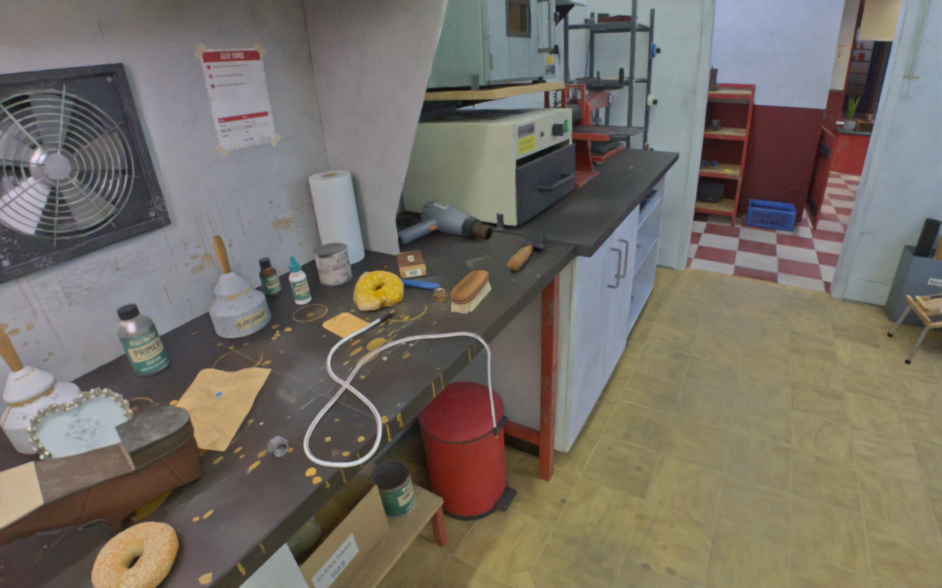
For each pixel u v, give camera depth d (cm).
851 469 149.9
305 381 72.7
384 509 123.1
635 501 148.8
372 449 59.2
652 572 125.5
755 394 191.6
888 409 174.4
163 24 75.9
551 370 136.2
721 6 348.3
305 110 108.0
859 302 254.8
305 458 57.6
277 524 48.7
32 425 48.3
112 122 72.1
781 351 218.3
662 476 157.2
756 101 365.6
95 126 74.5
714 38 361.7
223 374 74.4
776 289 277.2
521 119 127.6
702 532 135.5
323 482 54.2
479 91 117.1
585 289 135.7
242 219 99.5
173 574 42.6
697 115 263.2
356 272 111.1
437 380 73.0
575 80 247.9
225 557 44.6
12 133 64.2
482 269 108.6
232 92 90.7
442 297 94.4
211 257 94.7
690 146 274.2
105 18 67.7
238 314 84.3
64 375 72.9
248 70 92.6
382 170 109.2
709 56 247.8
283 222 109.4
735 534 133.4
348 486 119.1
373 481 120.5
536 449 168.3
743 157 356.6
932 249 222.4
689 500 146.9
